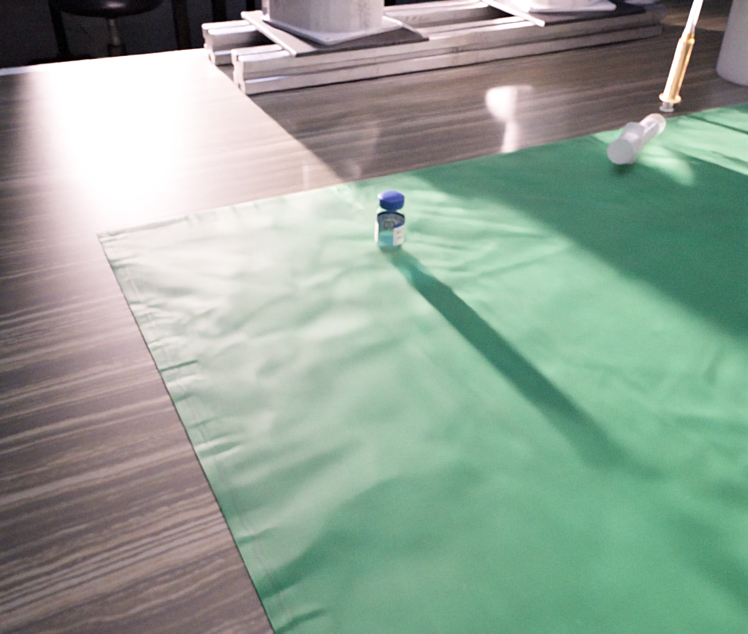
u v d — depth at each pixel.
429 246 0.600
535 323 0.520
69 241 0.588
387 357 0.484
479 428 0.434
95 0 2.069
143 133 0.763
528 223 0.637
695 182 0.711
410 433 0.429
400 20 1.020
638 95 0.903
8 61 3.115
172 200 0.649
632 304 0.543
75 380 0.458
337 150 0.747
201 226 0.613
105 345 0.486
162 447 0.415
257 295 0.536
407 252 0.592
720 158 0.758
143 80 0.887
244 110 0.824
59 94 0.839
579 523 0.382
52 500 0.384
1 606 0.336
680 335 0.515
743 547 0.374
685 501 0.396
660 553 0.369
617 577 0.357
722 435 0.437
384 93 0.883
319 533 0.371
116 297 0.529
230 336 0.496
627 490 0.401
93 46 3.323
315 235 0.608
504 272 0.572
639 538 0.376
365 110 0.837
